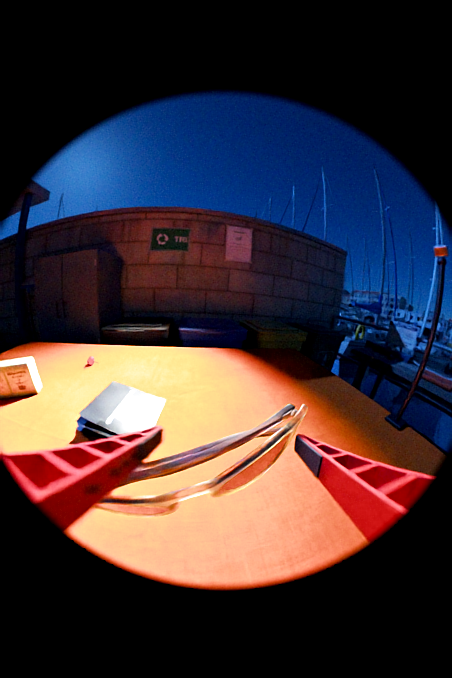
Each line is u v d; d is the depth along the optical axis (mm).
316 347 1289
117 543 78
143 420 308
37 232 858
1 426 134
